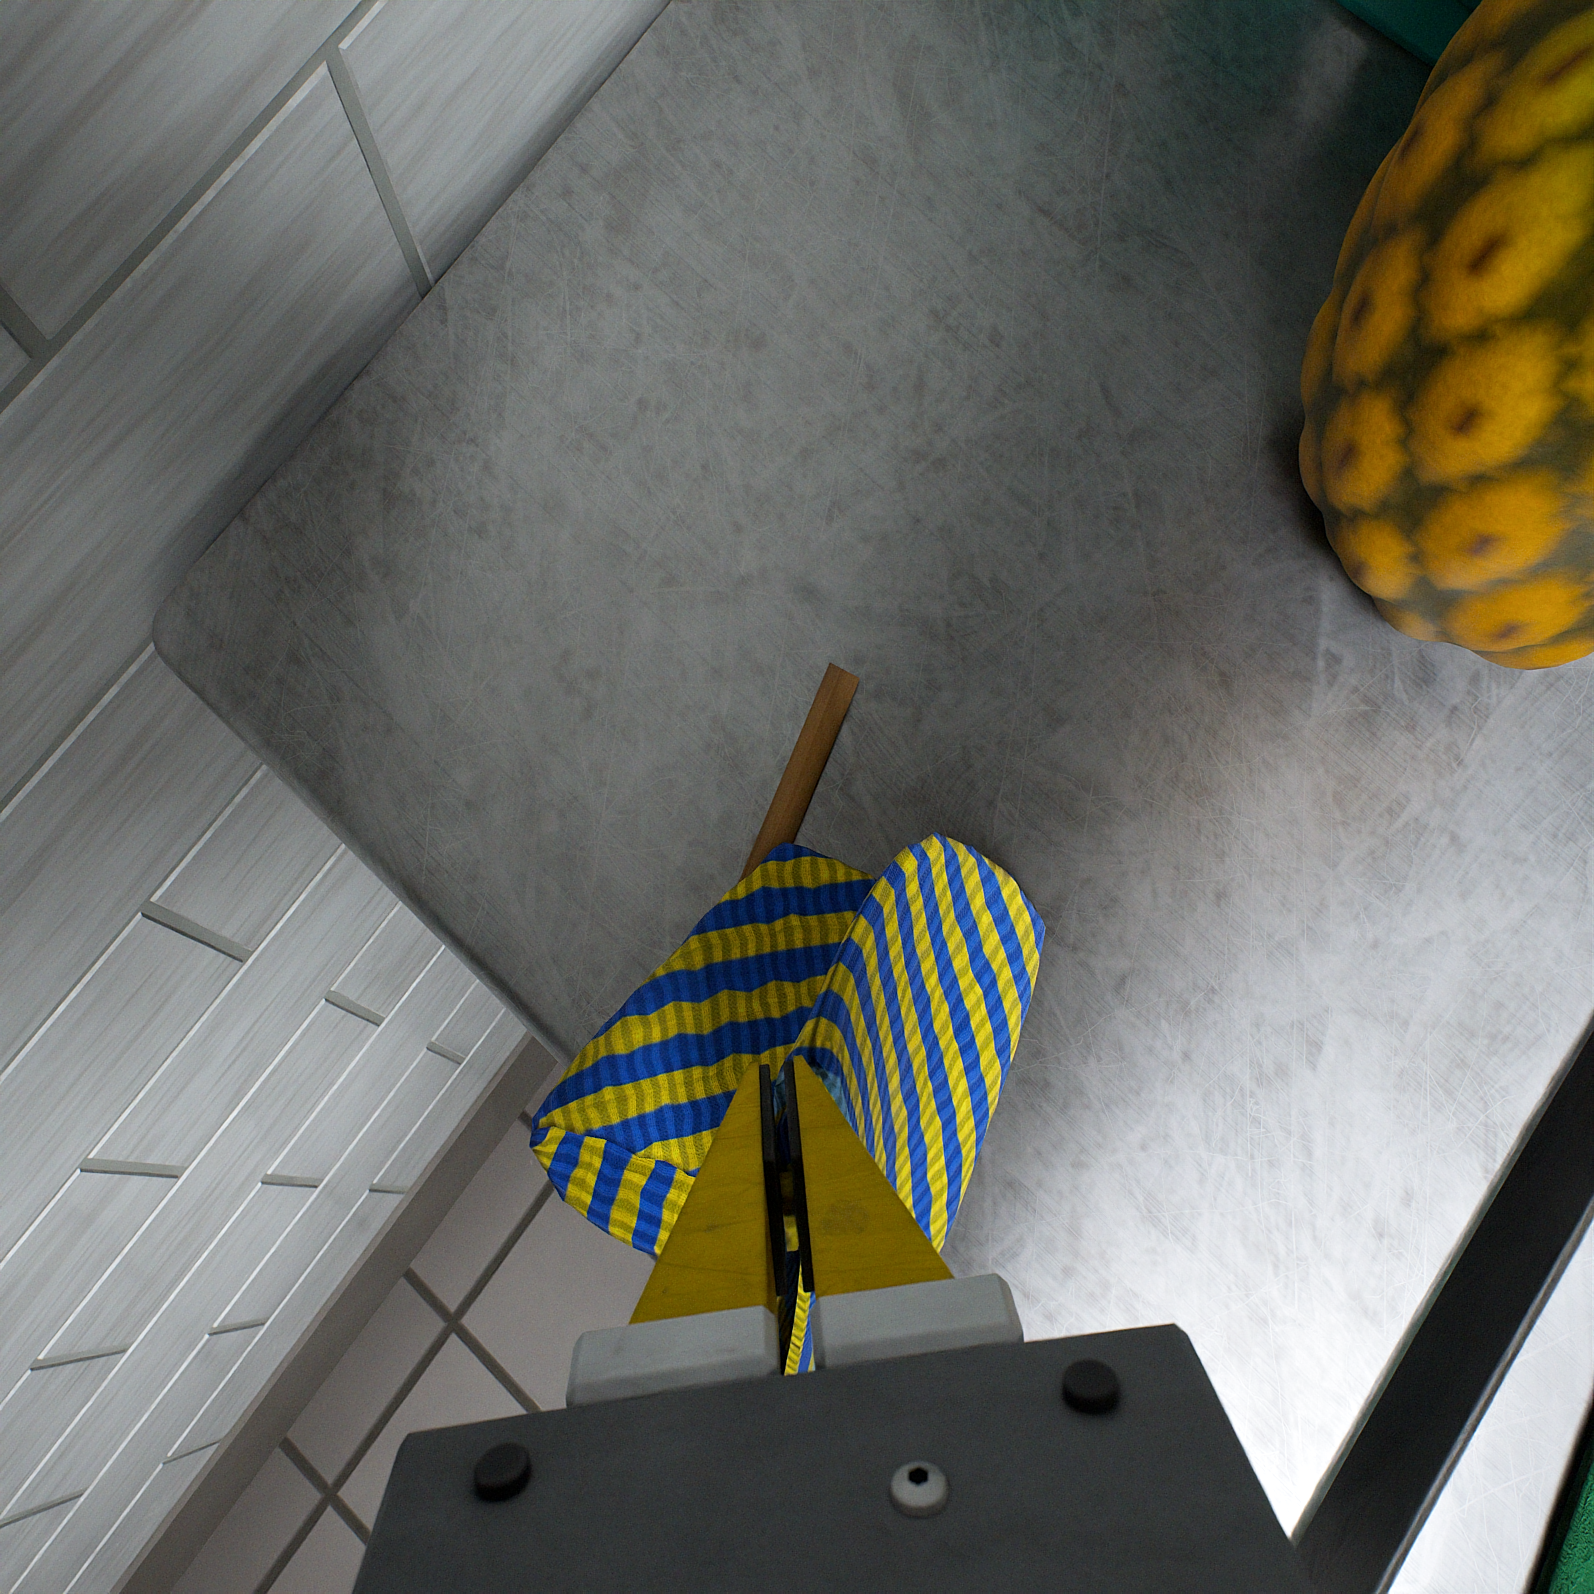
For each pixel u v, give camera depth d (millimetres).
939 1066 322
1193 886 382
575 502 405
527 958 376
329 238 397
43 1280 631
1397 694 394
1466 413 295
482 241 424
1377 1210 363
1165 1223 362
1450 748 391
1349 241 343
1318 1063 371
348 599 398
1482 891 382
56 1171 581
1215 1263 360
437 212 431
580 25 440
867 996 281
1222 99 436
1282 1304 358
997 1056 343
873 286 422
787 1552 132
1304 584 401
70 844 458
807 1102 230
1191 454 410
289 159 369
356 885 667
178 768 484
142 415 376
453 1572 135
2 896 445
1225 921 380
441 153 418
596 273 422
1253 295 422
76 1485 830
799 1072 241
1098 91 437
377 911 708
